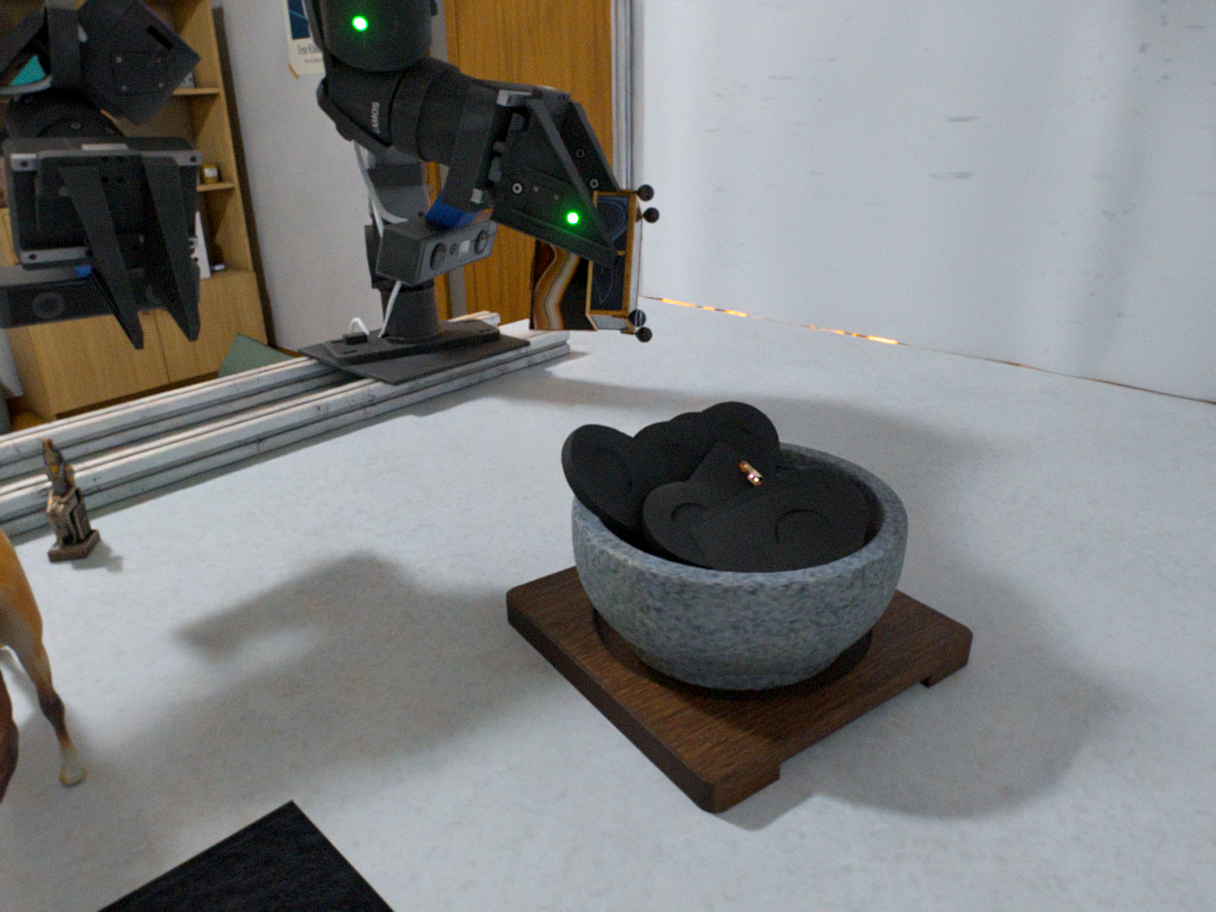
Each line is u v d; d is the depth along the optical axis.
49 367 2.995
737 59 1.091
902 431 0.790
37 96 0.500
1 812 0.375
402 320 0.912
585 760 0.407
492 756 0.410
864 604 0.400
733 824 0.369
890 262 1.043
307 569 0.575
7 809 0.377
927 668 0.442
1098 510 0.637
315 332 3.551
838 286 1.100
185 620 0.520
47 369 2.991
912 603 0.492
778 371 0.962
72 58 0.480
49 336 2.969
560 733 0.425
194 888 0.335
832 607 0.389
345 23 0.456
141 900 0.329
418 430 0.811
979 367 0.968
